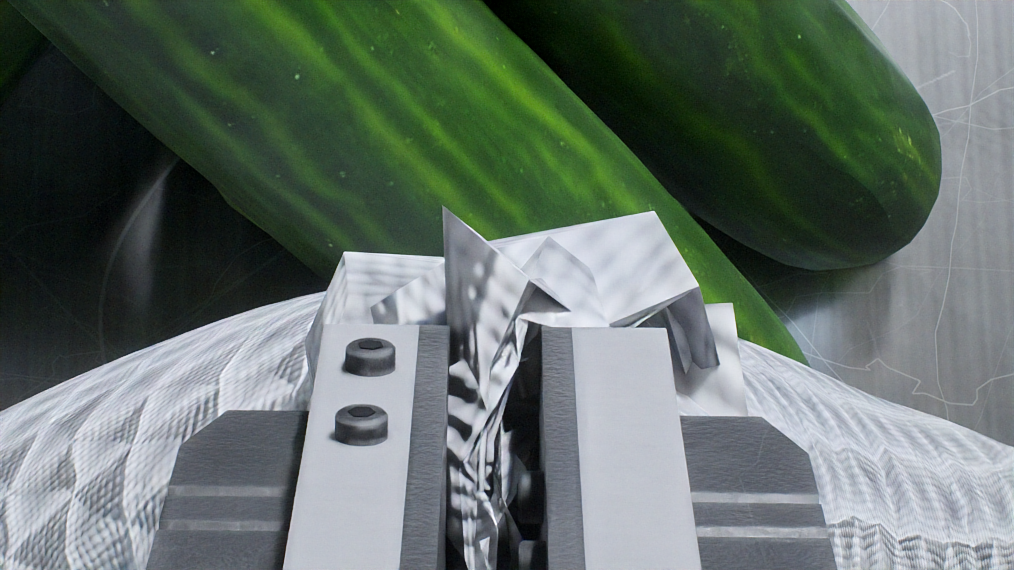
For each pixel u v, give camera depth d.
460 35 0.344
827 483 0.282
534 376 0.165
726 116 0.379
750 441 0.153
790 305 0.428
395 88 0.336
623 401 0.147
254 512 0.143
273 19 0.325
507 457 0.156
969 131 0.440
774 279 0.428
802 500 0.146
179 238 0.415
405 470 0.138
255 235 0.417
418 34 0.339
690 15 0.366
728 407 0.169
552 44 0.371
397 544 0.131
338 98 0.332
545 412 0.146
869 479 0.300
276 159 0.334
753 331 0.378
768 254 0.413
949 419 0.427
